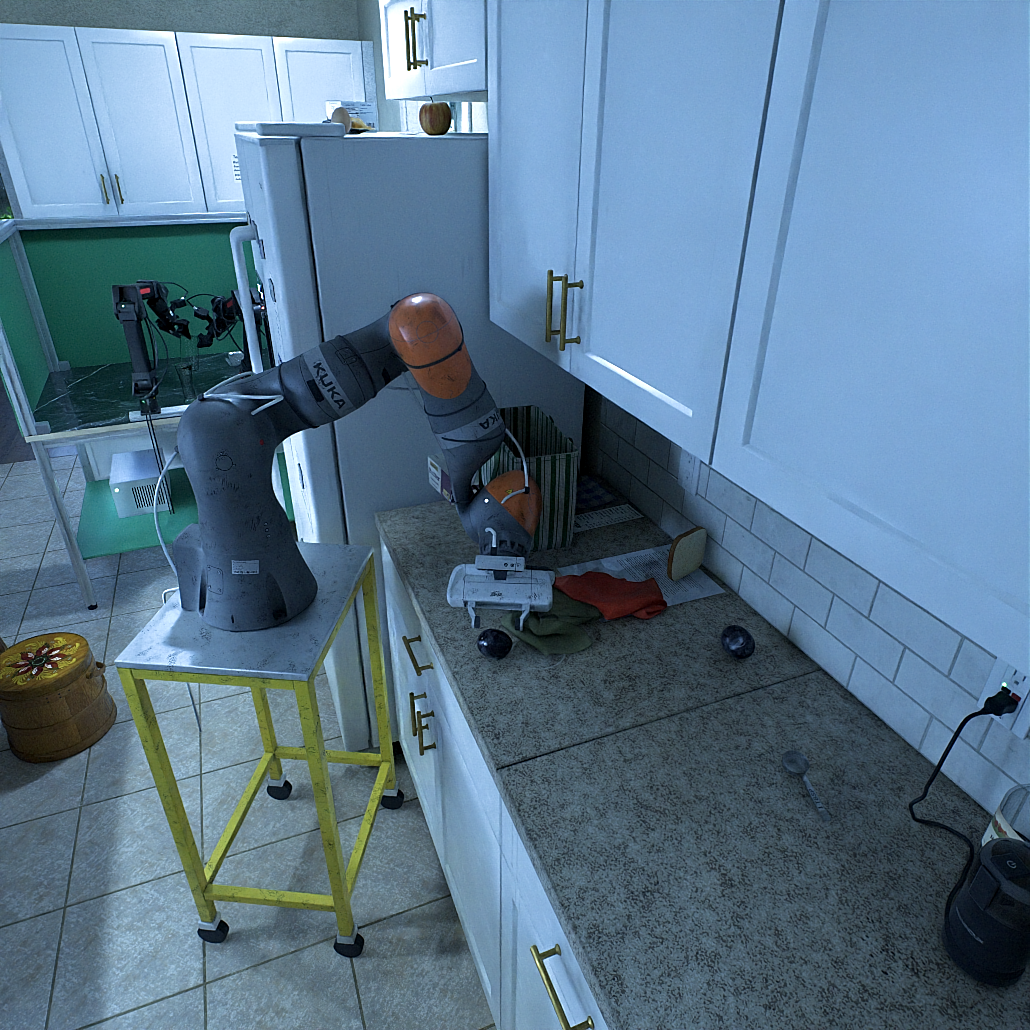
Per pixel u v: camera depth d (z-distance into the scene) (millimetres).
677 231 961
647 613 1413
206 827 2042
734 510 1455
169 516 3172
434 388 1293
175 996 1648
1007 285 571
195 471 1249
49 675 2174
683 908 897
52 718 2191
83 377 3143
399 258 1563
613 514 1802
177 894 1864
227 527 1319
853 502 757
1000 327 582
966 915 811
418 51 1834
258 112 3468
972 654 1006
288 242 1466
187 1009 1624
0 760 2248
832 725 1174
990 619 625
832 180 712
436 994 1657
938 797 1050
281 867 1935
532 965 1147
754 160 796
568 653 1318
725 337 894
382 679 1856
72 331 3202
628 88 1011
